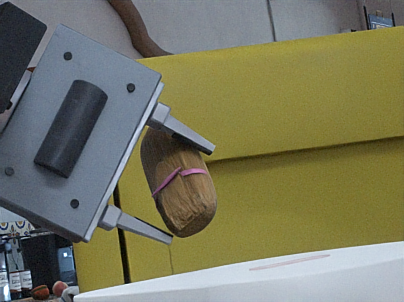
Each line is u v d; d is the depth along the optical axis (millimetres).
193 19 8576
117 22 7697
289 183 1294
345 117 1286
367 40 1296
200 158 826
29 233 6220
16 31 707
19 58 707
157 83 815
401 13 11161
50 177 790
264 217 1290
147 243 1269
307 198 1293
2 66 702
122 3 7635
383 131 1286
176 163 822
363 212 1293
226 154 1279
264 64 1289
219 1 8975
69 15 7245
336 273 444
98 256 1266
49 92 801
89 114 792
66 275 6141
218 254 1285
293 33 10029
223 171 1293
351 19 11221
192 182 803
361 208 1294
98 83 807
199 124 1281
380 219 1293
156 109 817
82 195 791
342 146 1298
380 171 1298
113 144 801
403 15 11150
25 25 709
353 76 1290
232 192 1291
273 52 1292
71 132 786
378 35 1299
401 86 1291
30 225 6541
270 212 1291
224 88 1285
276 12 9813
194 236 1286
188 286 483
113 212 799
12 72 705
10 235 6381
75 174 793
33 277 6166
